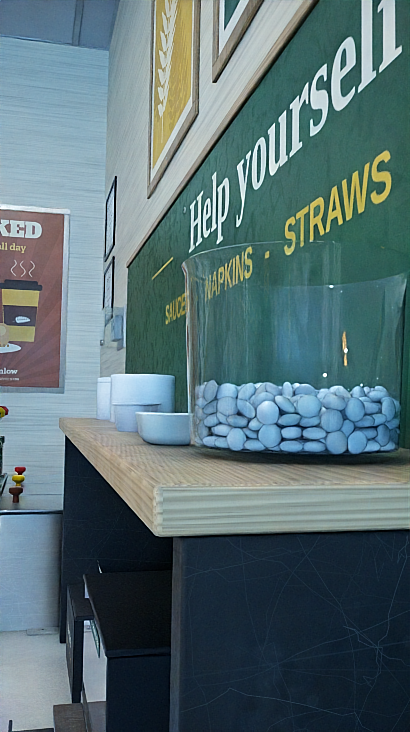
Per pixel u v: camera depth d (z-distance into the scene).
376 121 0.492
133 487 0.273
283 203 0.677
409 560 0.248
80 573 1.077
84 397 2.739
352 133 0.530
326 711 0.237
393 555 0.246
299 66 0.645
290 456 0.359
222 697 0.229
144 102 1.777
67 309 2.742
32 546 1.132
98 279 2.778
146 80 1.755
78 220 2.771
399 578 0.246
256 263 0.755
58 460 2.702
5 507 1.163
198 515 0.230
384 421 0.325
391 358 0.461
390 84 0.474
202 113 1.123
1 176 2.708
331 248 0.562
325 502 0.241
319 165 0.592
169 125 1.393
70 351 2.736
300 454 0.375
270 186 0.716
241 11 0.905
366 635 0.242
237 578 0.232
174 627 0.237
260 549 0.235
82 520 1.082
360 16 0.522
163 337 1.292
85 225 2.777
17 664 0.977
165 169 1.427
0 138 2.715
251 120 0.789
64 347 2.724
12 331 2.683
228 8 0.969
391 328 0.463
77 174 2.780
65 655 1.016
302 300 0.620
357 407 0.314
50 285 2.727
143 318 1.542
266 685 0.232
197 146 1.151
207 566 0.230
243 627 0.232
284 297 0.666
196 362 1.021
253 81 0.773
